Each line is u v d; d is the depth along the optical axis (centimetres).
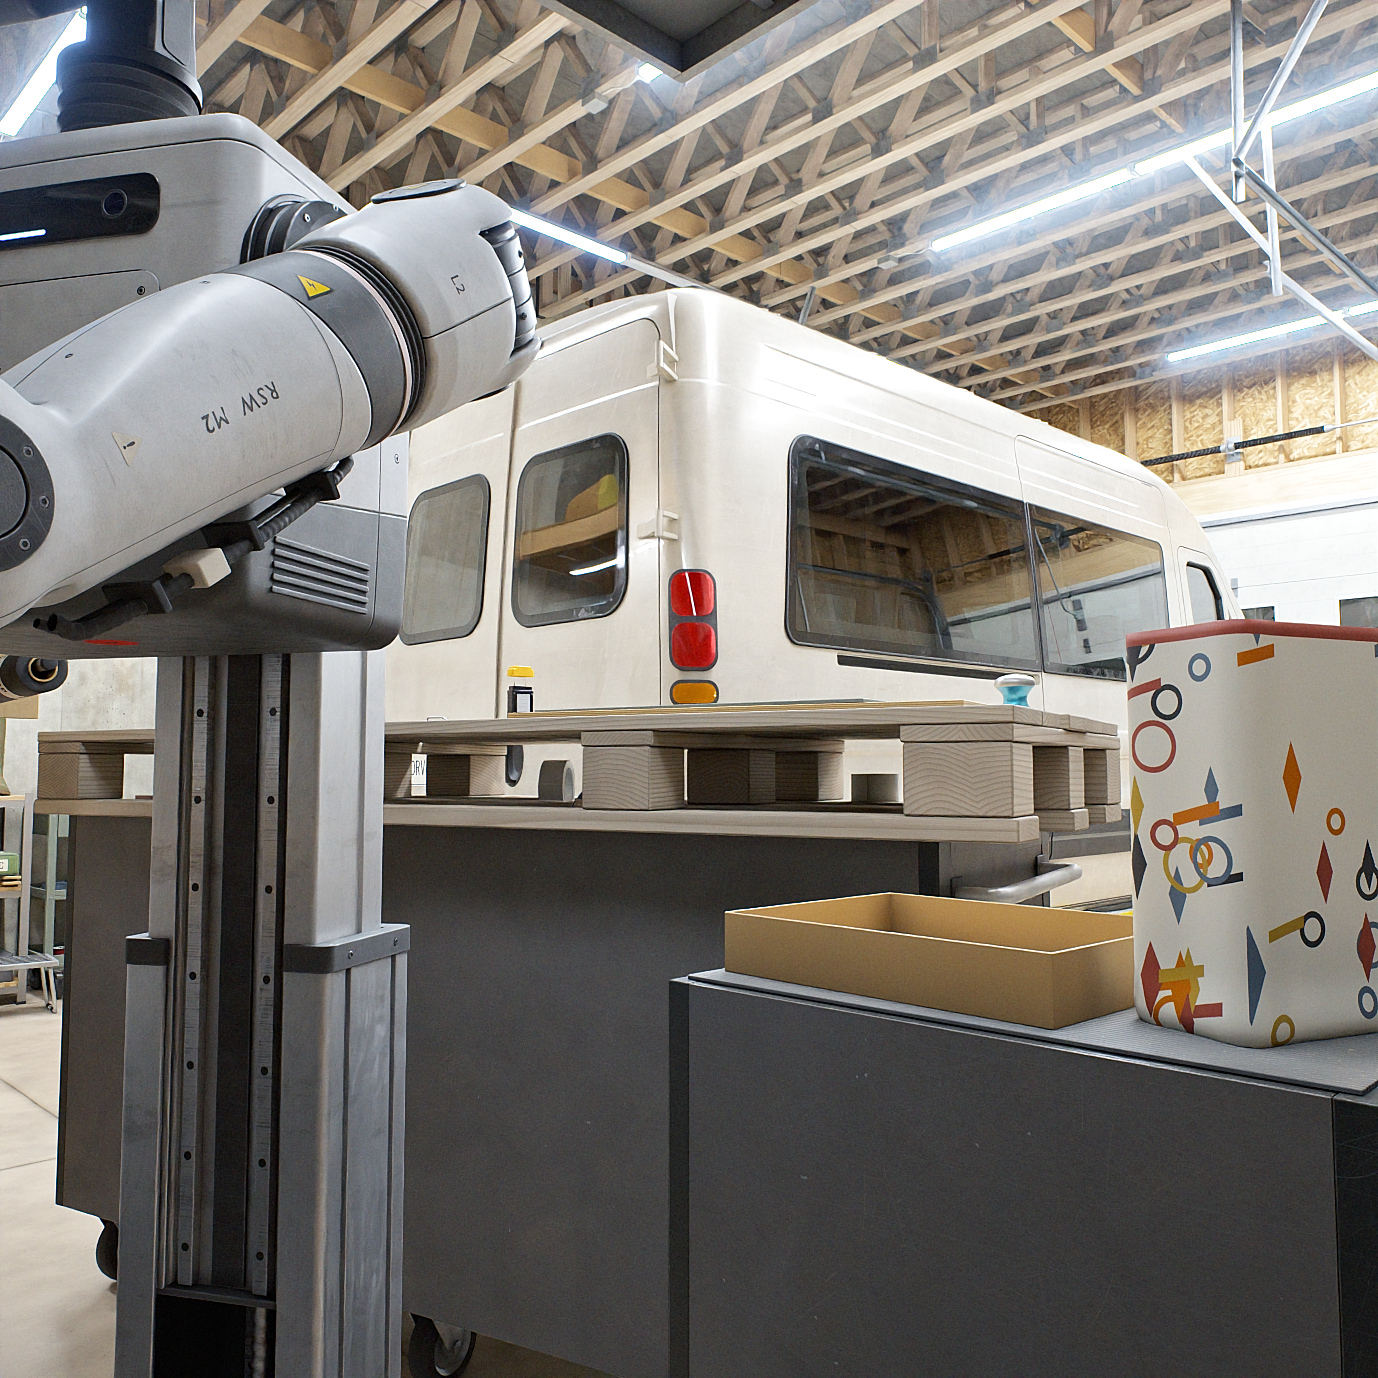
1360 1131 67.5
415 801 222.6
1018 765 139.4
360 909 83.4
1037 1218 81.1
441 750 244.1
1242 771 79.9
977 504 471.2
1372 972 83.7
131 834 229.2
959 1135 85.6
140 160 60.6
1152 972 86.3
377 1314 81.7
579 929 175.5
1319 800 82.6
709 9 237.4
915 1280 87.6
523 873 181.3
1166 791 85.7
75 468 37.4
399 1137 85.1
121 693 601.4
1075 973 86.6
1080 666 509.1
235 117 60.4
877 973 96.0
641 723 163.0
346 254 52.6
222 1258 78.7
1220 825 80.9
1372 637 85.9
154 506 40.9
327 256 51.6
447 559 503.8
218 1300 77.6
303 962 76.9
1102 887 518.3
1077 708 504.6
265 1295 77.1
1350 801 83.8
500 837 183.9
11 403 35.7
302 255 51.0
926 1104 87.7
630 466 373.6
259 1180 77.7
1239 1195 72.0
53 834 531.4
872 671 405.1
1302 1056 76.6
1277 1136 70.6
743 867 162.5
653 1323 165.3
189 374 42.3
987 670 462.4
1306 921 81.3
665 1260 164.9
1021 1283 81.7
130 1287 78.9
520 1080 179.2
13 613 36.5
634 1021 169.8
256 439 45.1
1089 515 537.8
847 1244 92.0
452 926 187.7
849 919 121.3
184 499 42.3
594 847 175.0
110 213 60.5
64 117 68.7
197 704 81.4
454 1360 198.8
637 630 363.1
